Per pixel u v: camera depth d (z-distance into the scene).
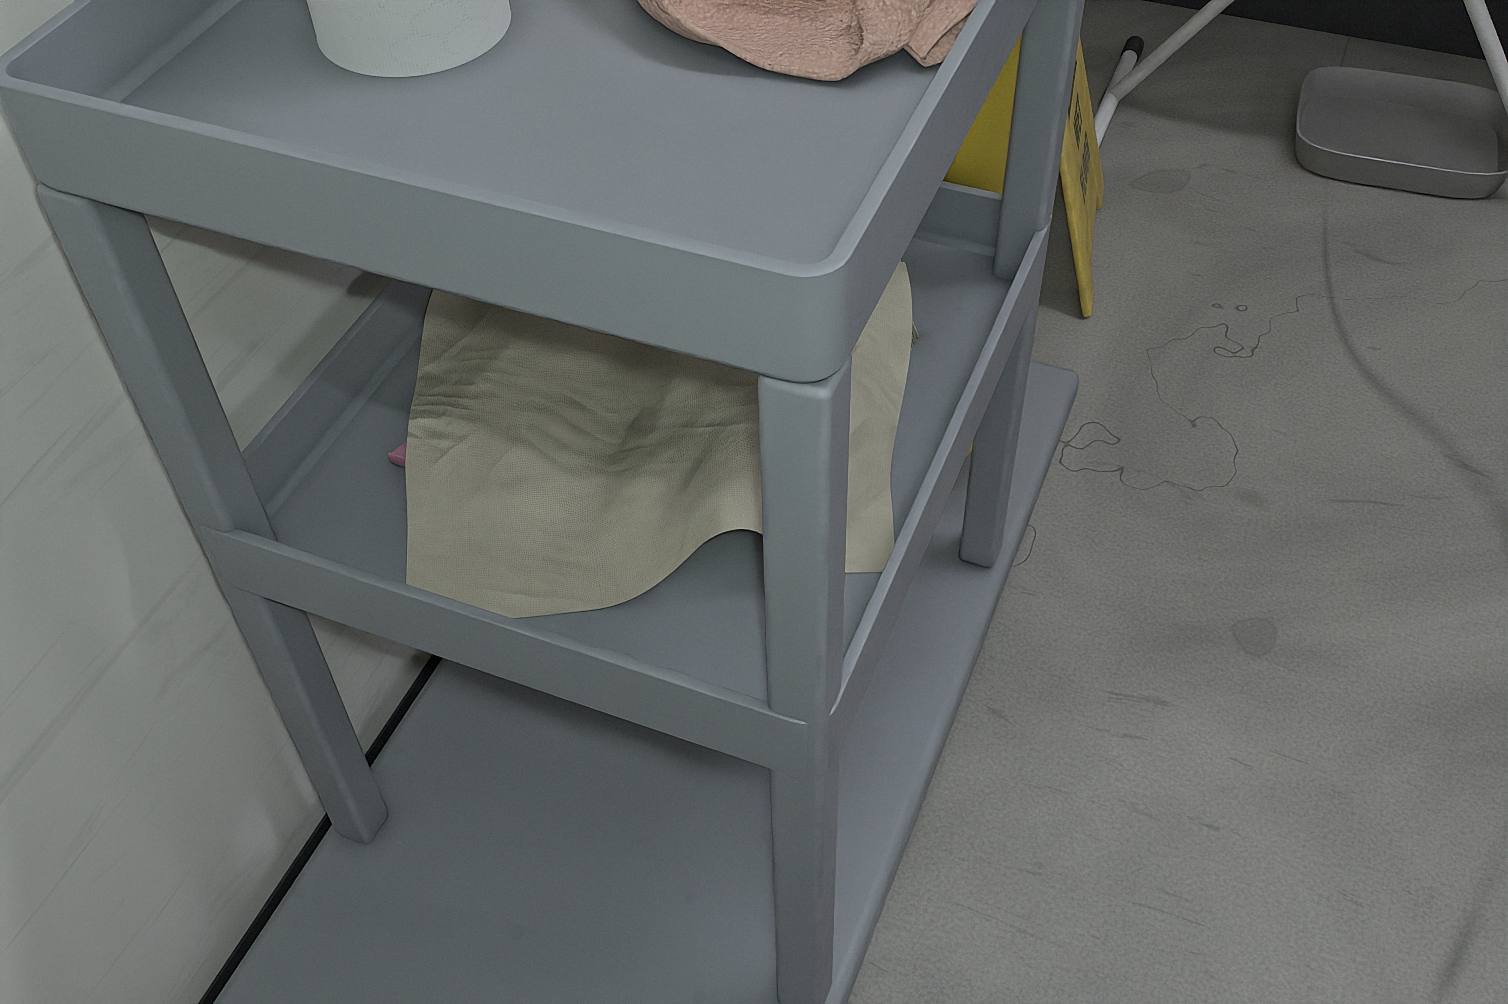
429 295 1.179
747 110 0.784
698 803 1.295
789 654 0.814
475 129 0.780
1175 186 2.123
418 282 0.709
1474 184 2.052
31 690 0.960
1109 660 1.579
